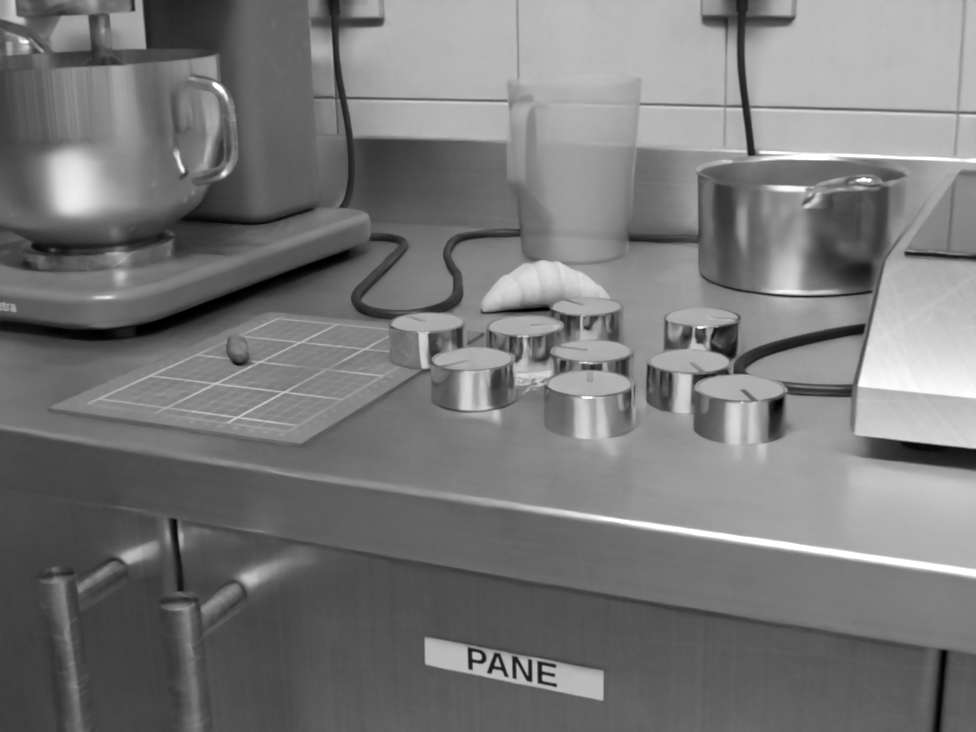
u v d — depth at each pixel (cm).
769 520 62.2
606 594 66.4
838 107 116.5
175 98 97.0
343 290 108.0
